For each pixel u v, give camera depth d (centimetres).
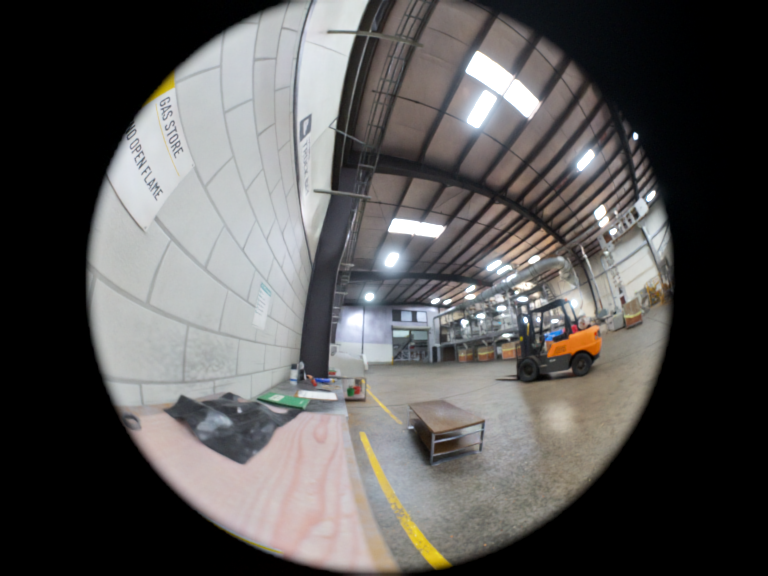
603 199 393.3
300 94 65.2
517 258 1197.7
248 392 71.0
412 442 160.7
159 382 14.4
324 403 93.4
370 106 345.7
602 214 487.7
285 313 154.7
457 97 297.8
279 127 65.4
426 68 219.2
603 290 724.7
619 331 265.8
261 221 84.4
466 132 413.7
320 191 196.6
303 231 188.7
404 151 505.4
